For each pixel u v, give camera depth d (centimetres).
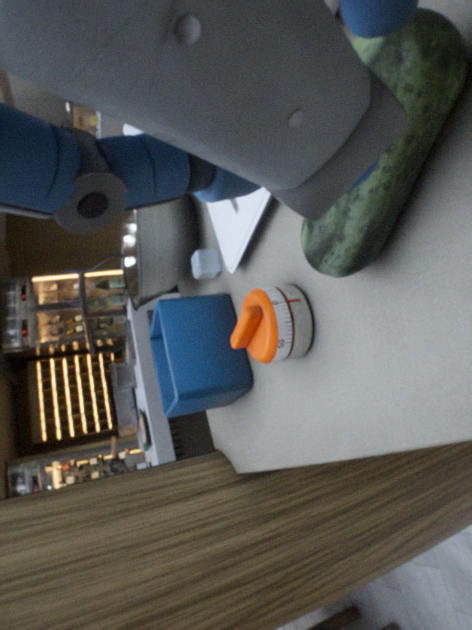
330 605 204.1
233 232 43.8
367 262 21.2
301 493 54.0
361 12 9.4
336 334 28.1
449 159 17.2
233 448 55.7
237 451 54.1
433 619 129.7
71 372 546.3
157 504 49.9
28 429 496.7
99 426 527.3
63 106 510.3
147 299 59.4
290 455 37.8
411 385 21.4
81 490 52.7
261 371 42.4
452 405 18.8
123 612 40.3
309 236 20.7
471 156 16.1
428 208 18.8
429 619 131.6
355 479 57.1
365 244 19.8
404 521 56.3
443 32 13.2
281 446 39.6
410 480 59.1
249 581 46.0
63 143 8.0
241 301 45.6
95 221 9.8
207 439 185.7
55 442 489.2
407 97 14.2
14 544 42.3
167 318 44.5
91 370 558.9
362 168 5.3
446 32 13.2
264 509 51.3
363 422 26.1
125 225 72.6
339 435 29.1
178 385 41.4
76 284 560.9
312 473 56.9
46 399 491.6
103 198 9.2
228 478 55.0
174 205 55.9
